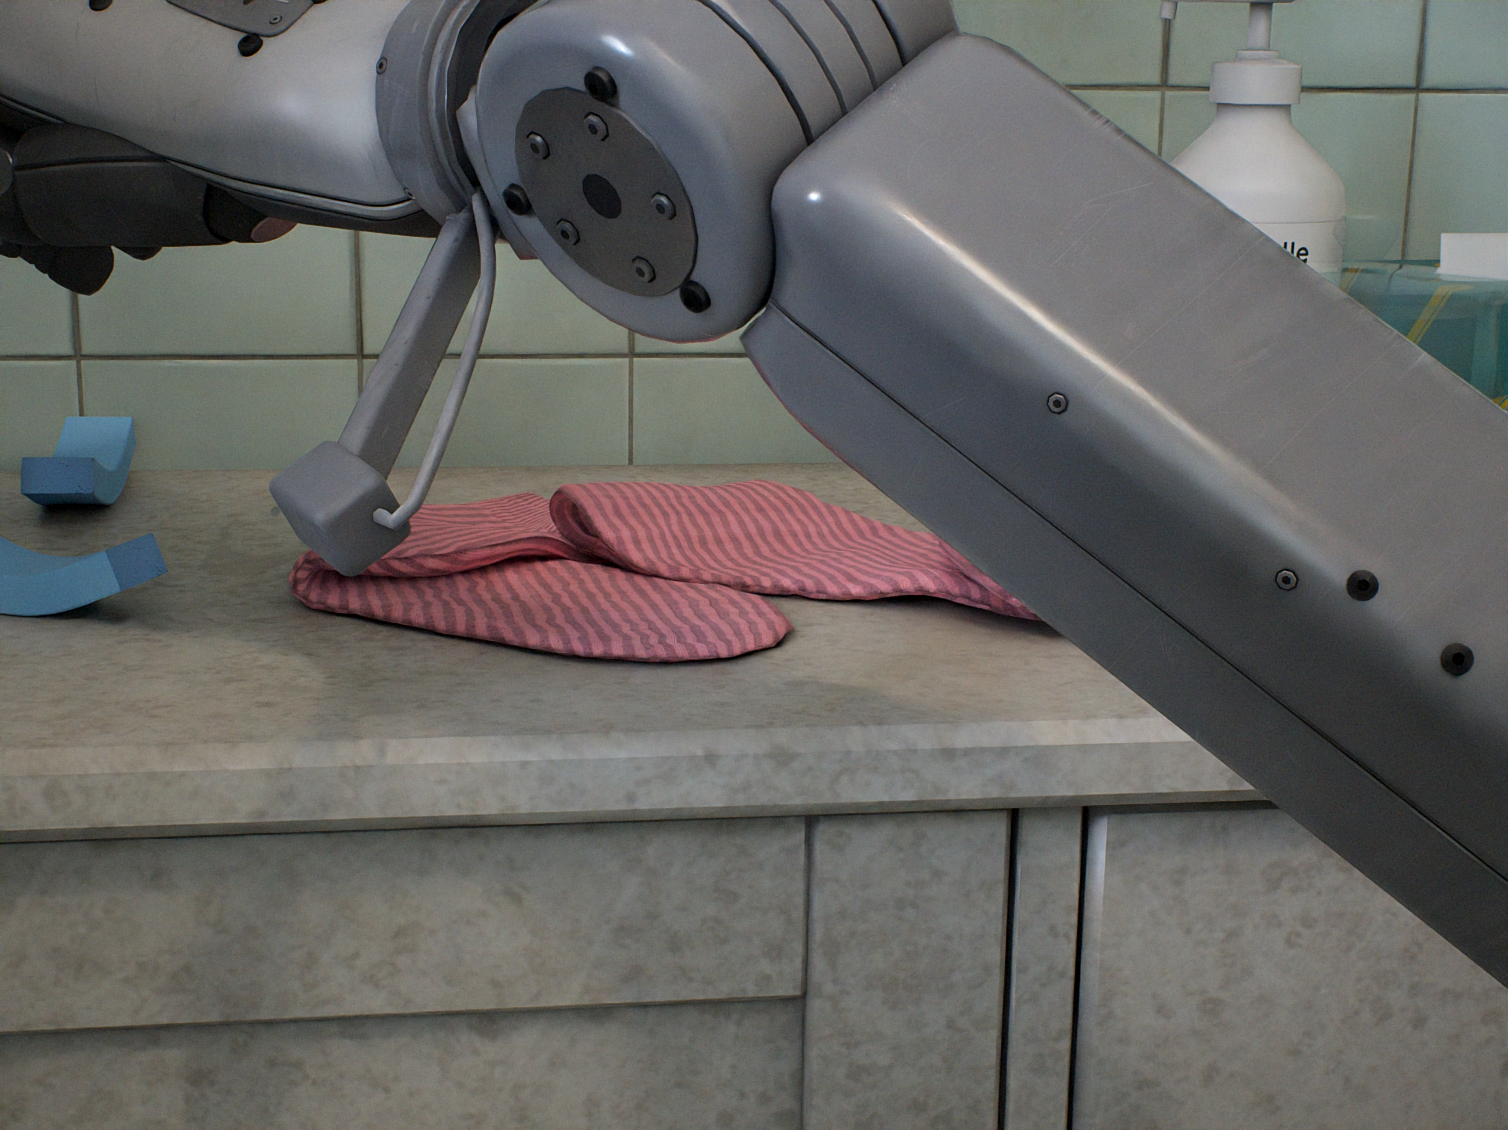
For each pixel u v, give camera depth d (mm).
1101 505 429
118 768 552
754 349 468
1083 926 617
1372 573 406
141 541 669
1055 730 586
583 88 444
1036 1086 624
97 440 838
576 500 724
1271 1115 634
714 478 879
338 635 654
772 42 442
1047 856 607
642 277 465
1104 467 422
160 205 550
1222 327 431
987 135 444
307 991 587
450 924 588
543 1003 596
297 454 910
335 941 584
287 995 586
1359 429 425
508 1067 606
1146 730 589
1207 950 619
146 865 572
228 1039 593
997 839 603
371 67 519
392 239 894
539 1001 596
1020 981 615
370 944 586
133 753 554
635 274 466
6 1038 585
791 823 594
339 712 584
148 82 536
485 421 917
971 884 605
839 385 457
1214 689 441
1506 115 945
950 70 454
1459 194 951
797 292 447
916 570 697
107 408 895
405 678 614
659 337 480
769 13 444
